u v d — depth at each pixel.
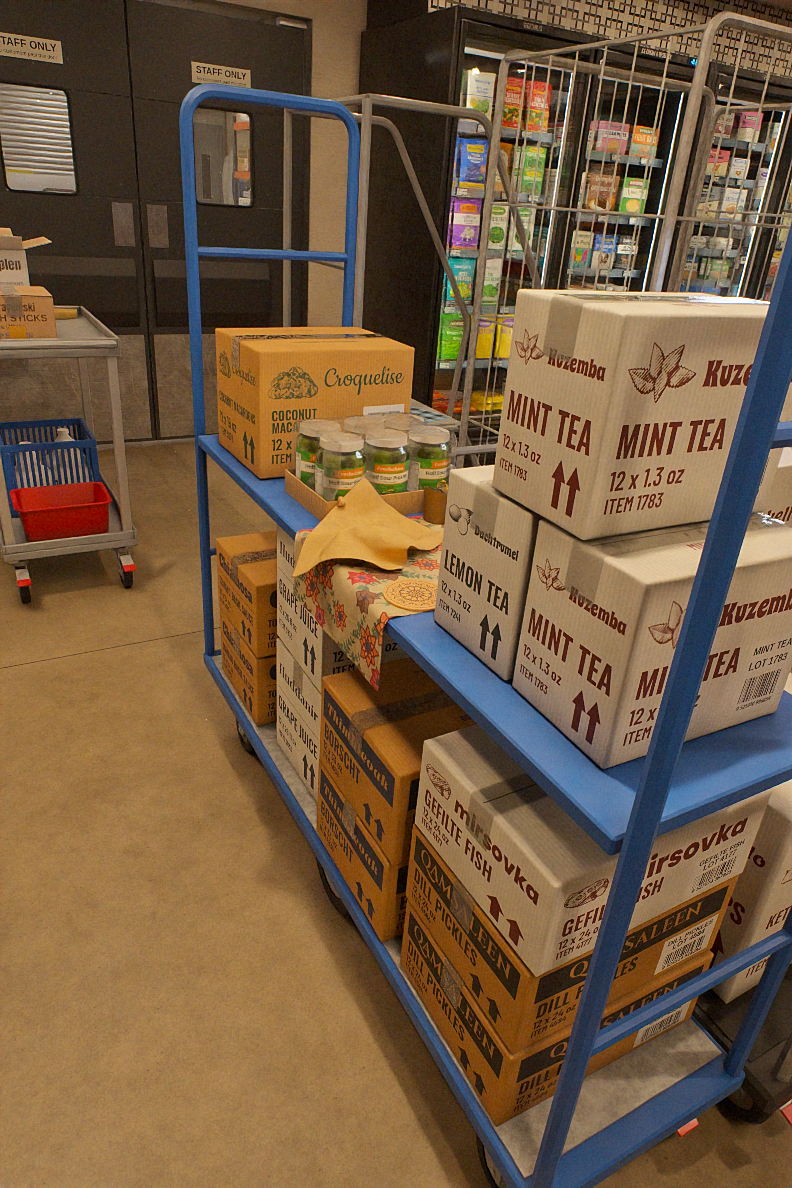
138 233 4.011
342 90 4.111
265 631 1.752
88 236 3.909
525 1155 1.062
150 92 3.775
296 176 4.263
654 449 0.795
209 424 4.624
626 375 0.736
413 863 1.190
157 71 3.752
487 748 1.082
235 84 3.933
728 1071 1.187
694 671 0.636
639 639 0.767
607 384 0.740
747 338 0.791
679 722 0.659
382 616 1.117
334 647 1.468
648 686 0.809
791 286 0.505
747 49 4.464
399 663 1.451
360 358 1.582
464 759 1.058
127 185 3.896
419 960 1.231
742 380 0.812
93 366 4.179
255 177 4.165
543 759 0.852
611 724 0.813
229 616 1.912
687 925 1.109
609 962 0.796
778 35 1.562
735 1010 1.321
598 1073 1.171
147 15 3.639
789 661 0.923
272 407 1.533
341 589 1.221
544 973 0.963
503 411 0.893
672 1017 1.218
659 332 0.733
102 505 2.812
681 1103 1.144
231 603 1.873
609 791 0.812
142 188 3.933
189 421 4.558
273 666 1.802
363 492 1.404
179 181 3.999
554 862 0.903
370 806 1.287
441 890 1.118
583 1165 1.060
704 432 0.819
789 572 0.841
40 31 3.478
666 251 1.659
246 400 1.573
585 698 0.843
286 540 1.534
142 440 4.476
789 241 0.501
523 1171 1.044
